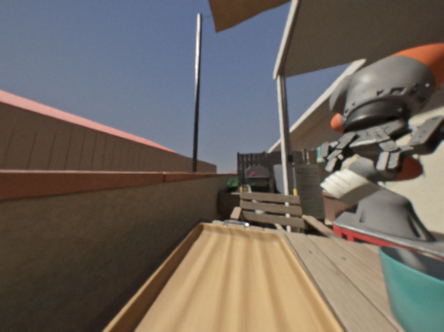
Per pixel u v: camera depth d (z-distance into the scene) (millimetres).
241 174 3275
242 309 161
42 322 158
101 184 218
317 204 1587
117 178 245
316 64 1402
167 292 183
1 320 132
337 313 162
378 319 155
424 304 129
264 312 158
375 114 192
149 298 170
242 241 323
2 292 133
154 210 353
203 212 742
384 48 1216
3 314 133
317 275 222
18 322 142
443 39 1097
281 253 274
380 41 1153
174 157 4129
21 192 140
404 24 1021
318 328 142
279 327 143
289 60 1356
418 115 1267
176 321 148
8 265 137
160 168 3446
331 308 173
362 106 226
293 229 1241
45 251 162
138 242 299
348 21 1005
